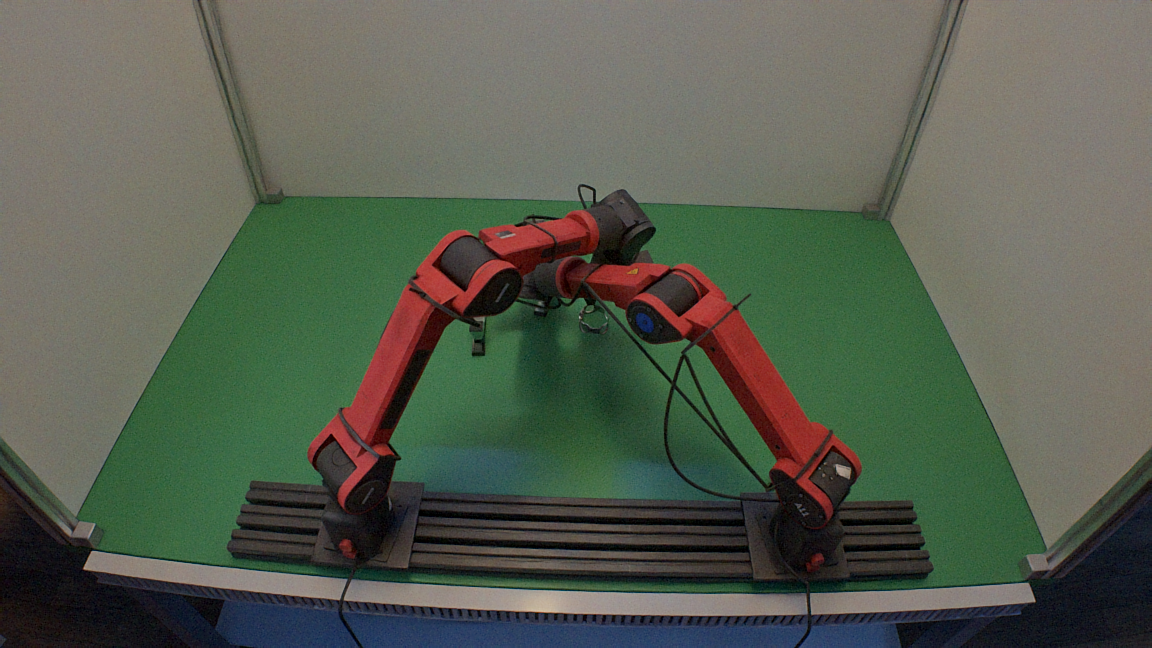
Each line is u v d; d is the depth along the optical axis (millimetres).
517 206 1454
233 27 1208
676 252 1343
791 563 805
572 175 1425
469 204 1459
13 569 1552
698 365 1123
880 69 1222
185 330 1173
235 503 921
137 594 991
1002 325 1010
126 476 945
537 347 1151
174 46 1101
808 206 1454
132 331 1034
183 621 1085
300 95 1309
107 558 850
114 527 882
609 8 1173
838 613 814
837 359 1133
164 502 917
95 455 939
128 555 858
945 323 1191
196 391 1070
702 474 968
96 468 941
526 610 823
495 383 1092
